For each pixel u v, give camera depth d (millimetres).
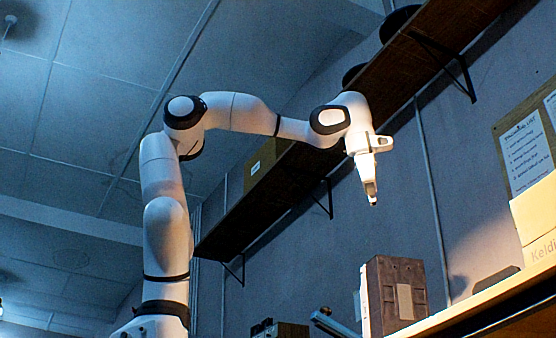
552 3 1964
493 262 2014
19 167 4810
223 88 3994
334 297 2963
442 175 2416
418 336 1196
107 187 5113
